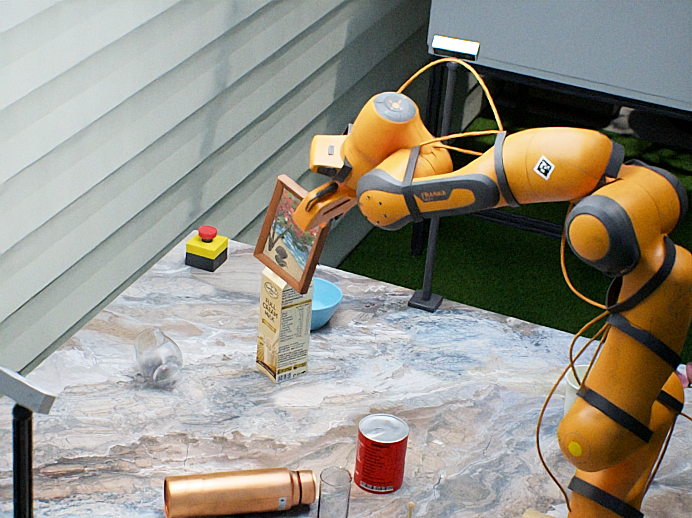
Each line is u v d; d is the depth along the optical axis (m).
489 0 4.879
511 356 3.373
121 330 3.335
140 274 3.899
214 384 3.192
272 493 2.817
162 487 2.895
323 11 4.561
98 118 3.510
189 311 3.422
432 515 2.888
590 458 2.472
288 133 4.548
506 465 3.038
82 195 3.530
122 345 3.287
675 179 2.466
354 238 5.329
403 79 5.383
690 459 3.105
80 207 3.535
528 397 3.244
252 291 3.515
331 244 5.144
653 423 2.533
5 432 2.999
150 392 3.150
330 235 5.114
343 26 4.752
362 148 2.678
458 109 6.112
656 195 2.413
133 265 3.839
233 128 4.183
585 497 2.596
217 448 3.009
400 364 3.311
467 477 2.995
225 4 3.962
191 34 3.824
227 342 3.329
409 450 3.054
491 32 4.918
